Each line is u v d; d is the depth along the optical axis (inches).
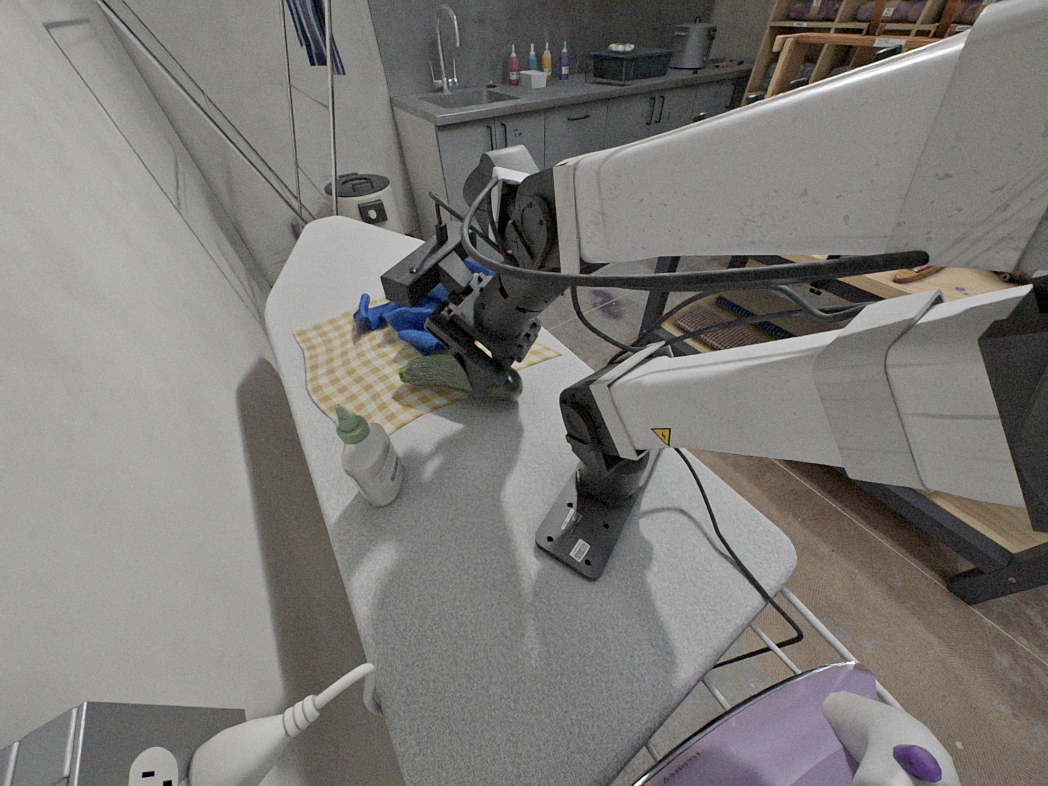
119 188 24.86
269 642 15.61
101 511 10.81
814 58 93.81
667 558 13.47
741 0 101.06
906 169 3.98
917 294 5.82
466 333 14.68
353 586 12.99
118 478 12.07
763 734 9.24
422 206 88.30
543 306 12.91
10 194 13.89
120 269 19.31
